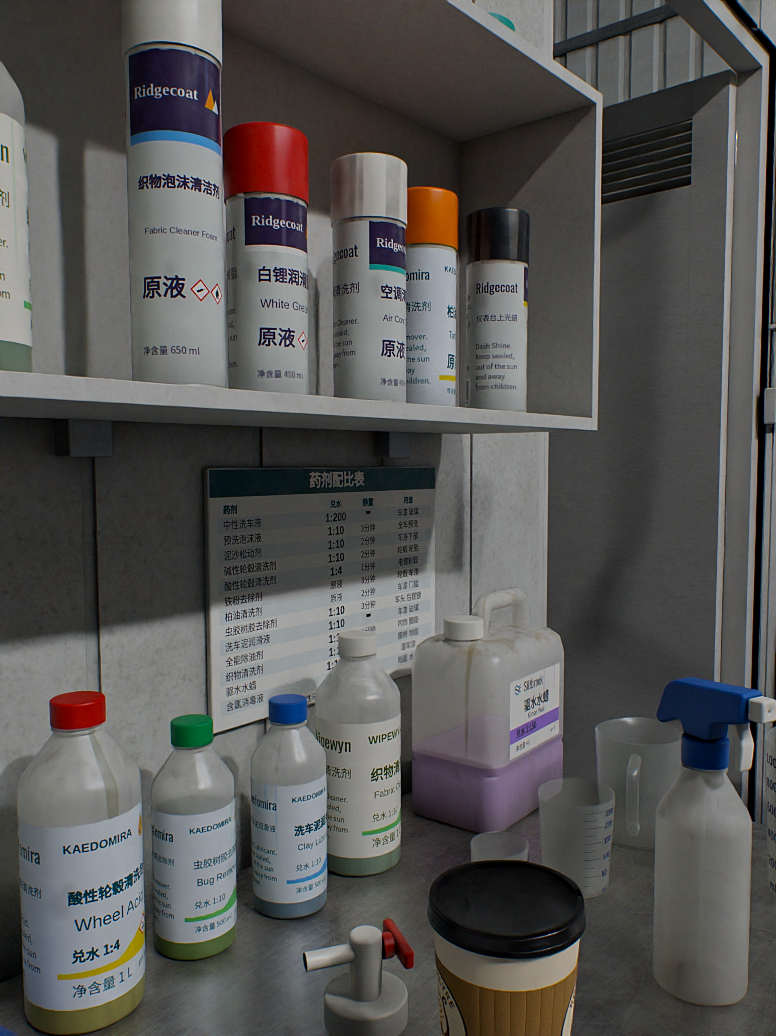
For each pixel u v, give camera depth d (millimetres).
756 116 2069
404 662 1067
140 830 644
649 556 2268
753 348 2105
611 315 2301
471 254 922
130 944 631
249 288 687
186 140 590
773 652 2272
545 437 1359
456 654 945
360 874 842
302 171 697
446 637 959
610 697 2368
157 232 591
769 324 2125
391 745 849
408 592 1067
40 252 662
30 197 654
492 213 904
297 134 689
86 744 619
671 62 5779
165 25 580
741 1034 612
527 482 1285
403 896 808
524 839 929
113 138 705
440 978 506
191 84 589
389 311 759
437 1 736
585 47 6166
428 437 1096
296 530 916
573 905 504
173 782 697
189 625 825
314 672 947
